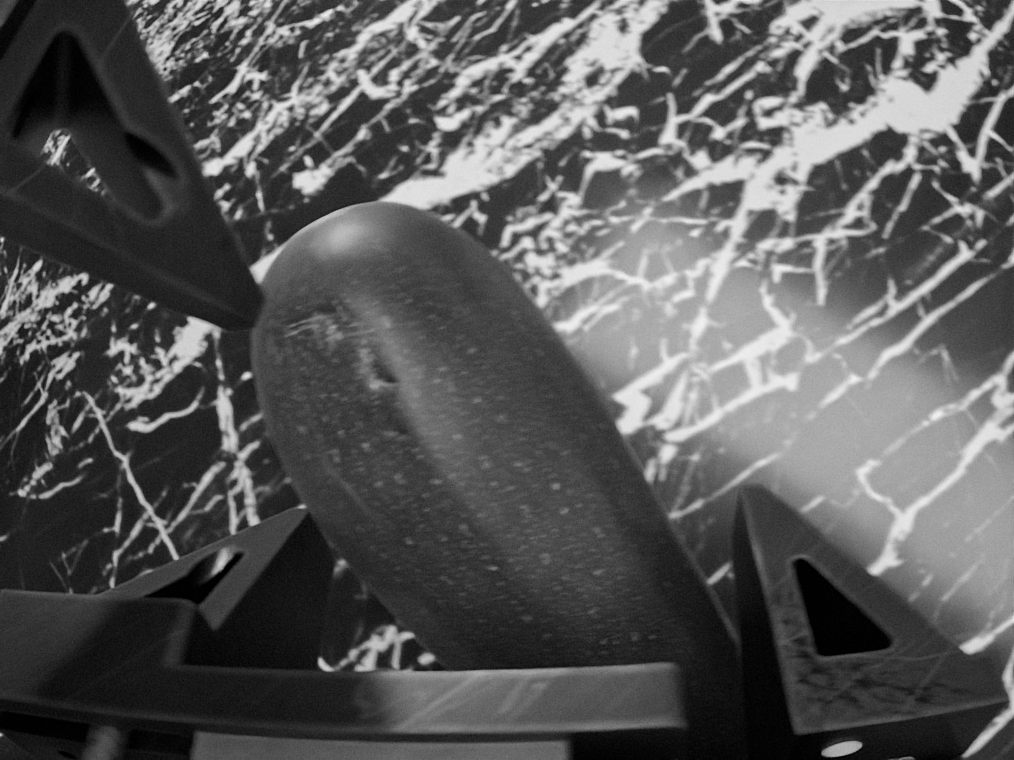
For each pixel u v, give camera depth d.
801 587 0.118
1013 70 0.188
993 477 0.180
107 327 0.242
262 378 0.112
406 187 0.223
